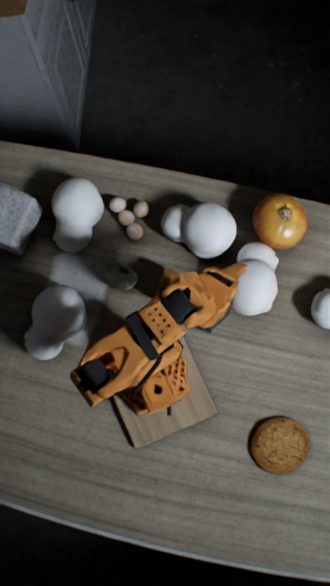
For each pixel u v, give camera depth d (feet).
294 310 3.112
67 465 2.960
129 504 2.894
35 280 3.228
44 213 3.329
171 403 2.787
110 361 2.512
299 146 6.605
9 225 3.141
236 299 2.934
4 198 3.183
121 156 6.676
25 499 2.921
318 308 2.961
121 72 6.990
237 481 2.899
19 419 3.033
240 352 3.070
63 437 2.999
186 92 6.863
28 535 5.638
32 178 3.392
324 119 6.687
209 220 2.996
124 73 6.984
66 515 2.891
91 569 5.522
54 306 2.919
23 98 5.527
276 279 3.161
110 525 2.869
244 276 2.919
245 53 6.985
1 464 2.974
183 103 6.823
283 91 6.811
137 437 2.940
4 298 3.210
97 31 7.194
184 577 5.461
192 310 2.319
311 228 3.226
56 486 2.934
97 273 3.220
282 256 3.193
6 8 4.247
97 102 6.889
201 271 3.193
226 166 6.578
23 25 4.440
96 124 6.807
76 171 3.387
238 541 2.816
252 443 2.916
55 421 3.023
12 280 3.235
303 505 2.846
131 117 6.807
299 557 2.774
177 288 2.347
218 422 2.982
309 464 2.900
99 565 5.531
